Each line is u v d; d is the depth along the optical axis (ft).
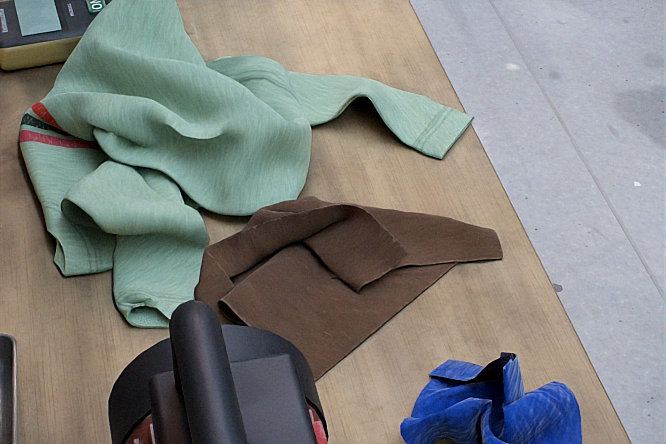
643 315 6.891
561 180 7.707
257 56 3.438
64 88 3.460
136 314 2.915
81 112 3.238
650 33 8.854
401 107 3.463
